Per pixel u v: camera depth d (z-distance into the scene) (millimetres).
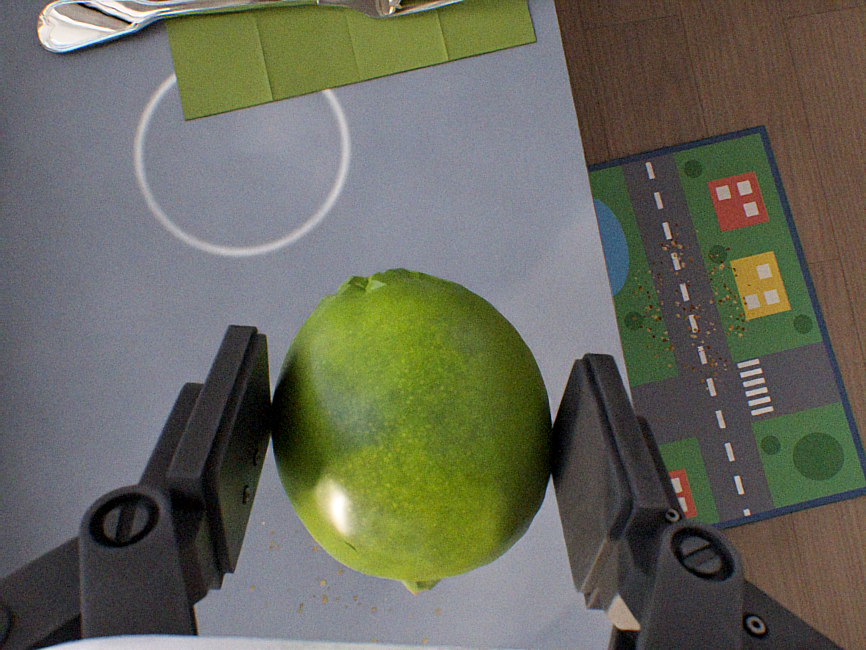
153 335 247
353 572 237
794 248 1136
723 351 1118
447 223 251
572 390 129
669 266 1135
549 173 253
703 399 1109
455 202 252
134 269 250
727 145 1157
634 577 98
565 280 248
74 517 240
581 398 123
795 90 1175
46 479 242
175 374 246
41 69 259
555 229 251
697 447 1101
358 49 258
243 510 116
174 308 248
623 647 103
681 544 97
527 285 248
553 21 260
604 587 108
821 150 1162
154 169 255
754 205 1145
